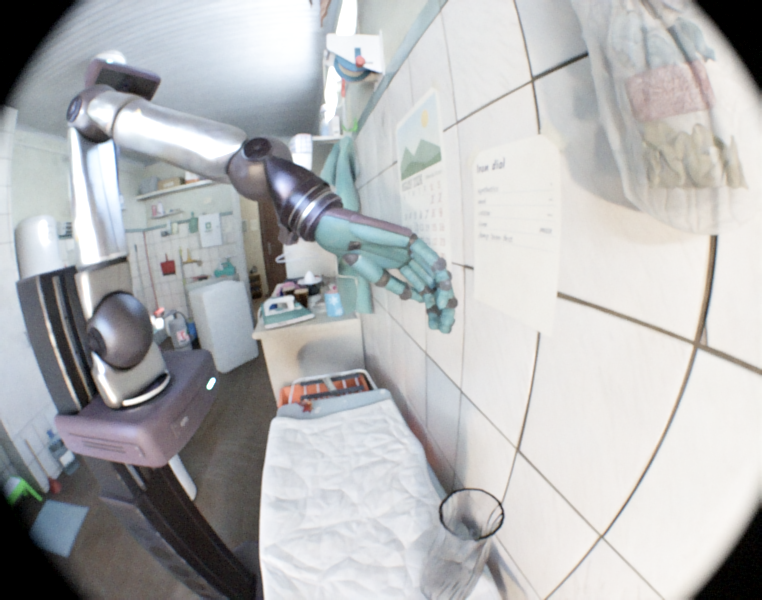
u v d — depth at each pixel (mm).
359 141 972
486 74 260
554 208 221
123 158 2538
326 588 279
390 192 696
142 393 345
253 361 2962
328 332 1426
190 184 3198
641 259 147
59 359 254
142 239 3228
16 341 864
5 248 778
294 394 1367
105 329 277
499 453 351
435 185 446
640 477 141
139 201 3080
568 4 125
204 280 3517
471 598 248
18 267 1032
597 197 175
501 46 221
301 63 1766
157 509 381
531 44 183
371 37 558
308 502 444
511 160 262
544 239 241
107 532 750
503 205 292
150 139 237
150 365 376
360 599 263
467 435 445
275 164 251
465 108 320
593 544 171
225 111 2338
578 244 204
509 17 191
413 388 725
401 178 598
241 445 1682
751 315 70
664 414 129
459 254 410
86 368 313
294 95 2344
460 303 428
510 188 274
